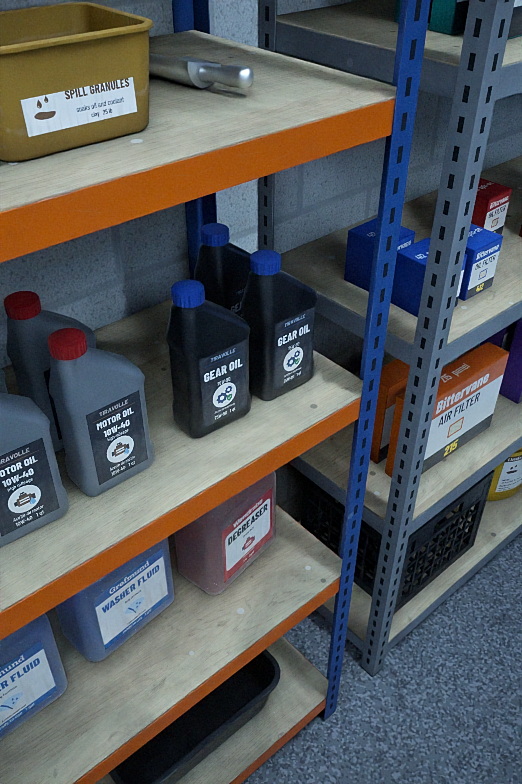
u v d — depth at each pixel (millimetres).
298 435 990
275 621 1243
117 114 659
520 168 1774
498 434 1632
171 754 1476
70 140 645
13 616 777
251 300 957
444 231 1019
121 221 629
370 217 1544
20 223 566
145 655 1190
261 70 875
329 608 1761
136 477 921
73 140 647
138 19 654
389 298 975
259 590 1293
